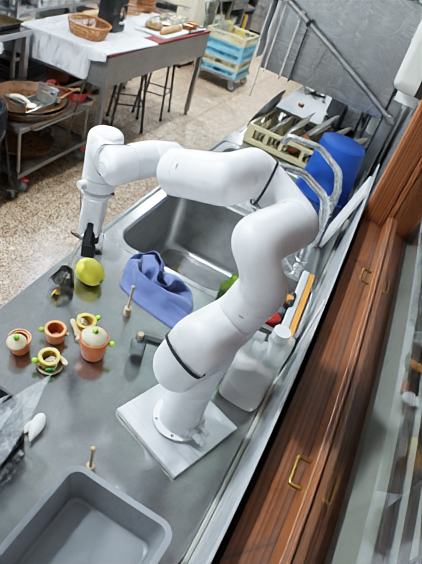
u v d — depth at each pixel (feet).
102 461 3.269
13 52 10.594
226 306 2.637
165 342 2.752
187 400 3.216
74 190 10.526
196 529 3.071
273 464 2.724
